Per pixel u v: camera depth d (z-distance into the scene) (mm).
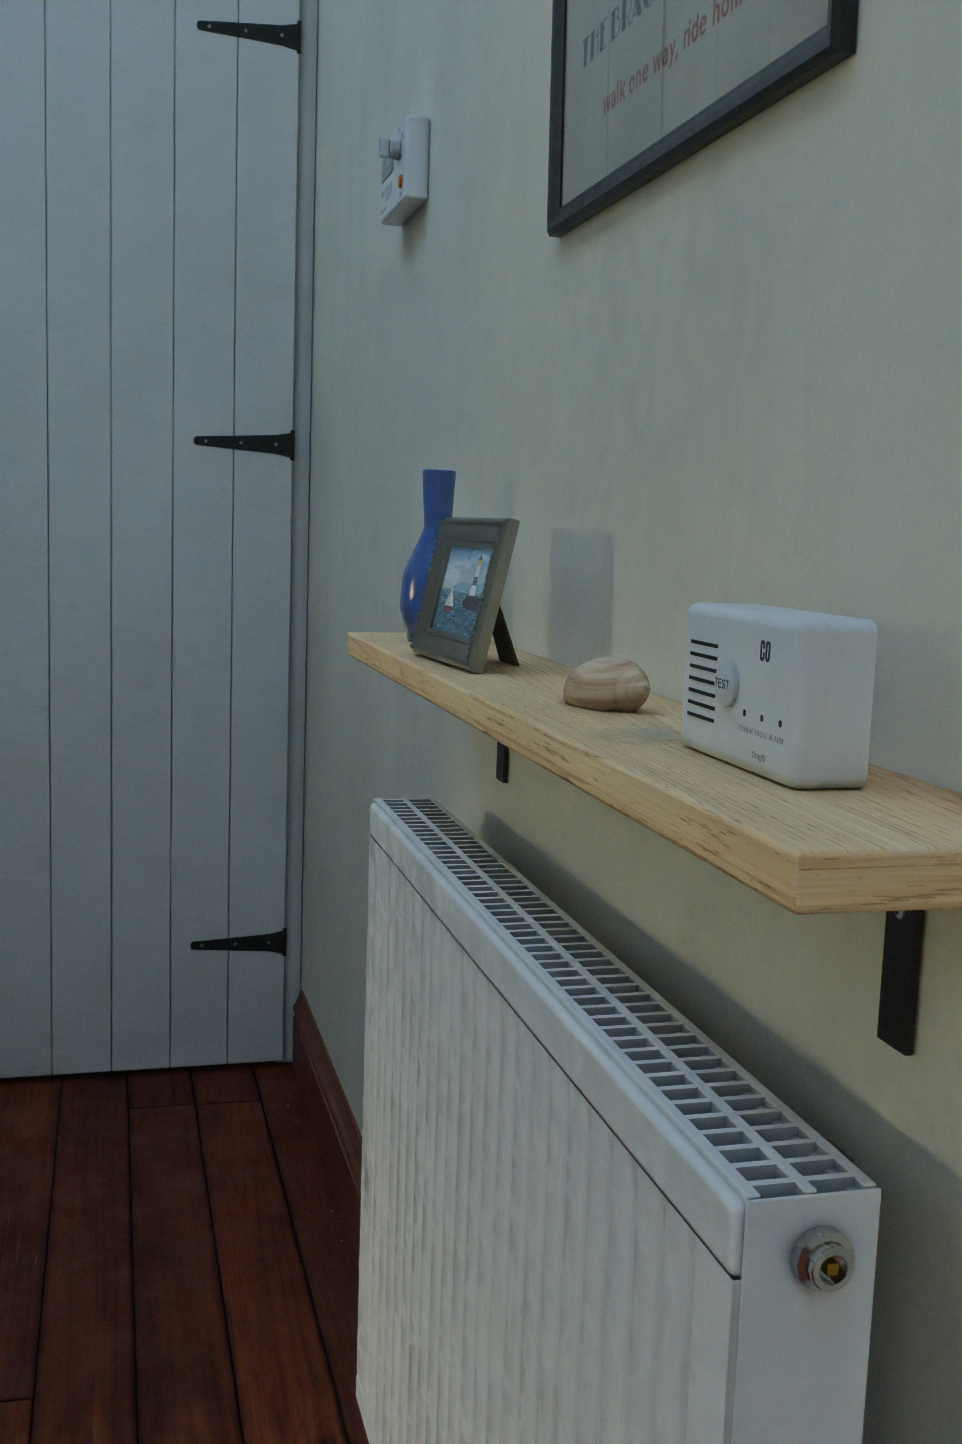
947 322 594
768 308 756
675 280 881
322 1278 1886
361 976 1990
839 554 683
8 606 2376
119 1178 2151
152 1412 1591
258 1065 2617
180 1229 2003
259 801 2532
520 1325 836
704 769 615
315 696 2436
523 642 1206
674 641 883
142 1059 2543
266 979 2581
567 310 1089
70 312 2337
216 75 2344
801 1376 557
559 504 1109
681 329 871
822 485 699
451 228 1460
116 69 2304
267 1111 2415
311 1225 2027
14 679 2395
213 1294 1838
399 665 1093
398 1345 1186
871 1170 654
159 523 2421
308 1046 2400
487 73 1320
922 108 612
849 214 673
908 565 624
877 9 648
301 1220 2041
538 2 1162
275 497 2464
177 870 2511
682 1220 593
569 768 688
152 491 2410
